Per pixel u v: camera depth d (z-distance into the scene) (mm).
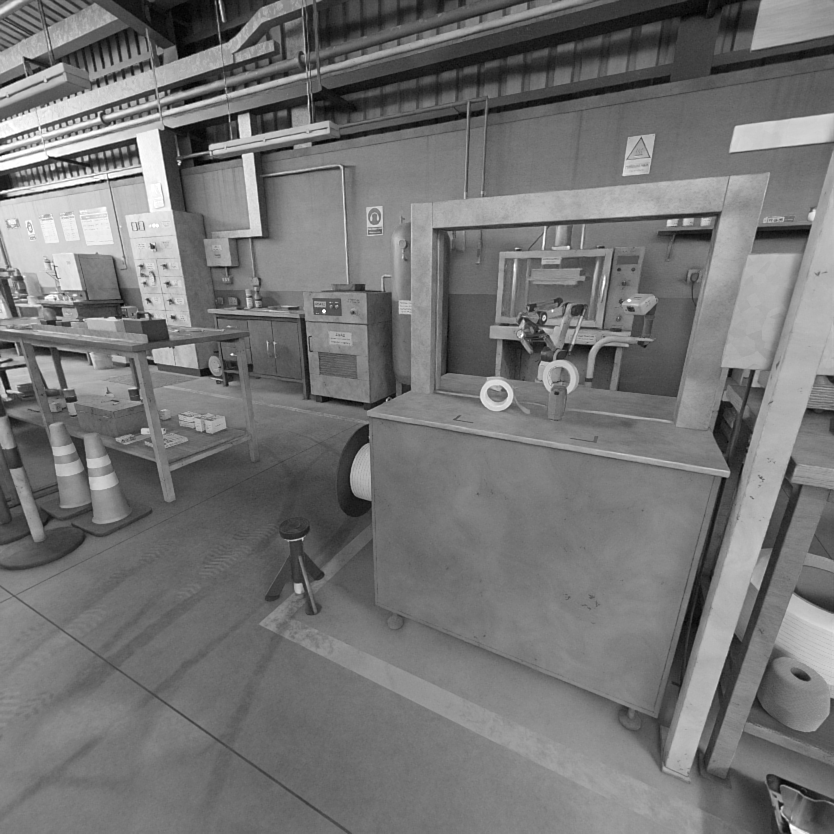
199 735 1105
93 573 1715
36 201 6430
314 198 4179
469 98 3509
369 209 3937
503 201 1099
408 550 1278
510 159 3276
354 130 3912
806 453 775
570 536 1020
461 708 1178
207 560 1798
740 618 1158
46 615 1499
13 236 7036
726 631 872
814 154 2518
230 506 2229
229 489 2411
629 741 1095
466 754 1064
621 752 1070
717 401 2431
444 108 3349
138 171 5388
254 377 5221
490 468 1068
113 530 1989
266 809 951
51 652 1350
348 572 1727
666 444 950
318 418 3668
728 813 948
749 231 893
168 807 954
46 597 1584
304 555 1589
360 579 1687
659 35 2863
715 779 1007
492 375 3850
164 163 4697
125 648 1366
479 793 983
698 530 883
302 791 985
